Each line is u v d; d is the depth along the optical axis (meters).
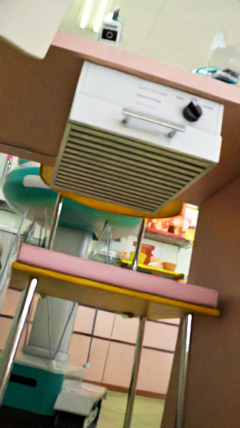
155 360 3.417
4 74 0.751
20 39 0.576
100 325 3.386
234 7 2.754
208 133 0.674
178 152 0.662
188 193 1.114
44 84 0.759
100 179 0.831
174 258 4.008
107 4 2.942
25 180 1.517
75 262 0.793
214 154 0.668
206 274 0.998
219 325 0.865
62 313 1.695
